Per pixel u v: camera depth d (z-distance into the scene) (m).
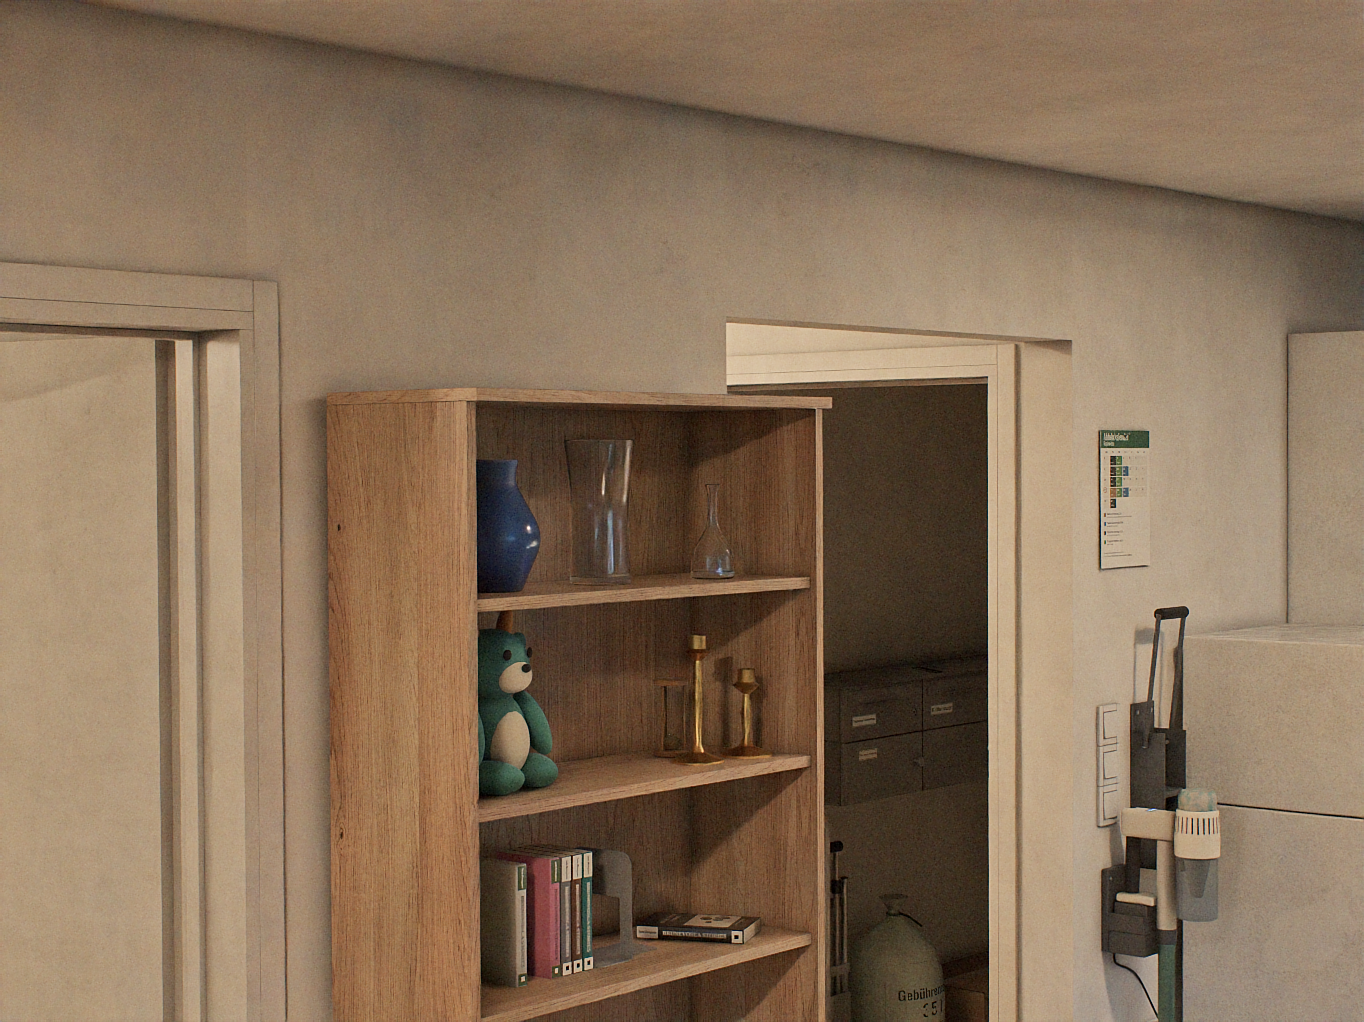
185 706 3.299
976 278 4.633
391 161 3.445
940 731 7.076
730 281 4.048
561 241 3.724
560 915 3.450
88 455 3.387
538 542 3.349
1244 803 5.133
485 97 3.591
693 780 3.530
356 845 3.307
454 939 3.181
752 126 4.089
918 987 6.962
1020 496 5.169
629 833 3.806
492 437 3.555
